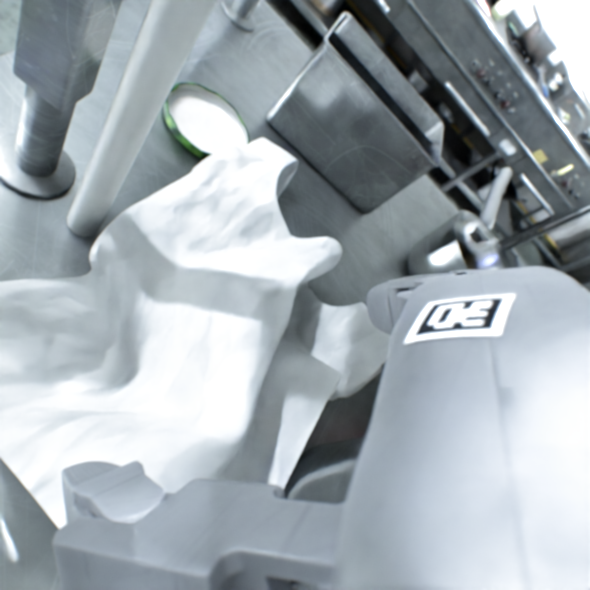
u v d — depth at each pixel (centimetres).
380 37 298.6
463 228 52.1
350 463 23.6
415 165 42.2
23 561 18.6
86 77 20.1
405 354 5.9
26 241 24.1
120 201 29.0
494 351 5.0
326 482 23.9
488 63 222.6
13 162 24.8
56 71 18.7
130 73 16.7
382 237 49.7
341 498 22.1
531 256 368.2
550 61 278.9
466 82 233.3
